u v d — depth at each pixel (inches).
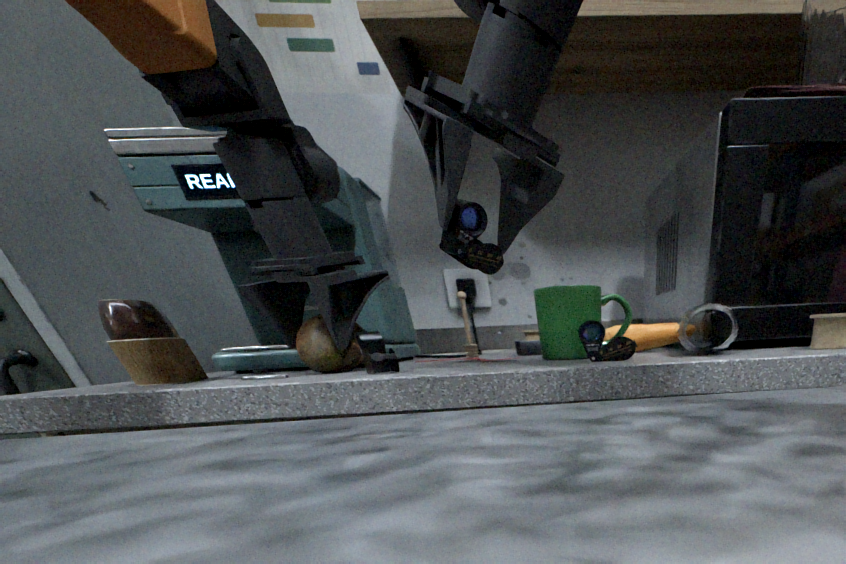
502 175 15.98
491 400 16.99
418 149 30.93
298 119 29.60
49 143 20.66
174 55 12.87
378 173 31.46
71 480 8.24
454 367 20.23
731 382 17.37
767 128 18.10
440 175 14.07
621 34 24.23
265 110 14.68
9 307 19.36
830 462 7.09
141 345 17.33
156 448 10.70
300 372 22.43
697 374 17.08
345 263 19.68
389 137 30.46
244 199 16.49
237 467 8.58
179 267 27.62
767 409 11.81
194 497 6.92
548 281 36.03
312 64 28.24
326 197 19.07
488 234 33.96
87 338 21.37
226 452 9.90
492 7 11.99
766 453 7.76
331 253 18.57
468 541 4.94
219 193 19.68
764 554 4.35
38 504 6.95
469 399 16.90
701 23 23.67
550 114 30.48
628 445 8.78
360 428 11.97
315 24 27.32
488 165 31.71
